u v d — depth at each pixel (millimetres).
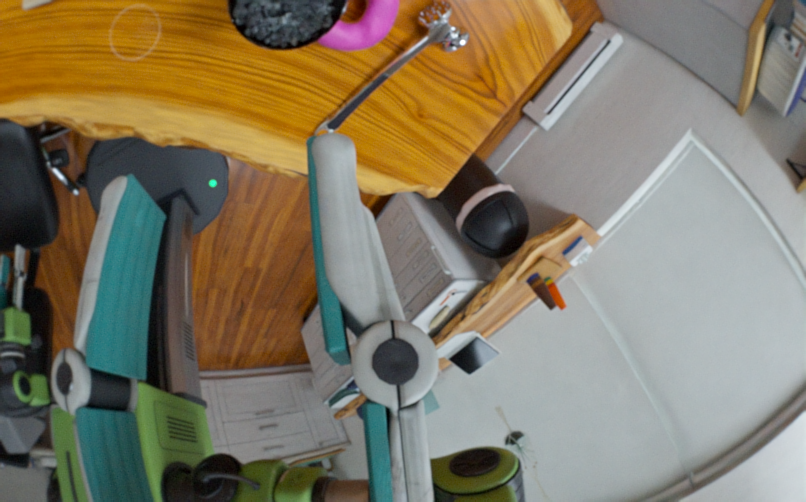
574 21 1134
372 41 290
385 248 1569
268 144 371
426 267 1358
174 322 595
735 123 733
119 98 218
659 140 1037
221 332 1948
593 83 1266
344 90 359
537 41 393
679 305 1015
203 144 325
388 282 71
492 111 484
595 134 1277
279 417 2350
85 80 174
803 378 443
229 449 1896
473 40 363
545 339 1502
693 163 972
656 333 1083
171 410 365
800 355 485
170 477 272
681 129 949
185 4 188
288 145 386
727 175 859
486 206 1219
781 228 594
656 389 1038
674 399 961
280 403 2453
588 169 1310
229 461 309
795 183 517
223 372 2376
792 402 457
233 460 317
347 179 75
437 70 386
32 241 427
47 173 397
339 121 379
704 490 660
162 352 540
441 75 395
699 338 922
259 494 268
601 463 1153
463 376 1860
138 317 70
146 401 315
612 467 1104
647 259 1149
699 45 654
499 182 1300
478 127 502
